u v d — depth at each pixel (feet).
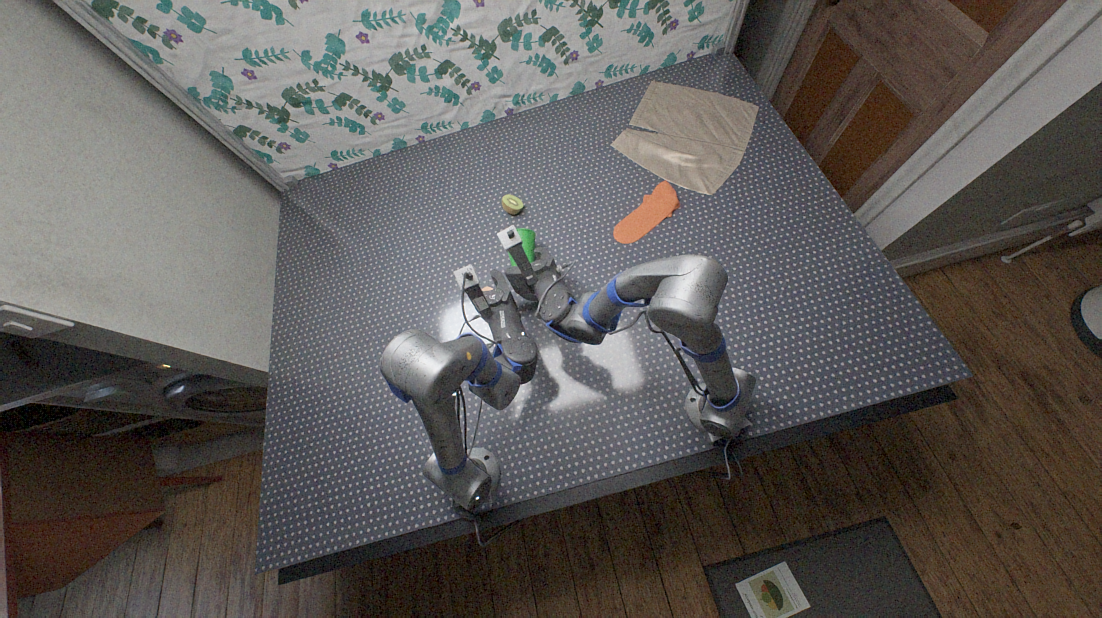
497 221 3.271
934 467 4.595
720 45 3.601
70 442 4.305
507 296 2.380
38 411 4.507
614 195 3.201
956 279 5.424
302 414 2.825
